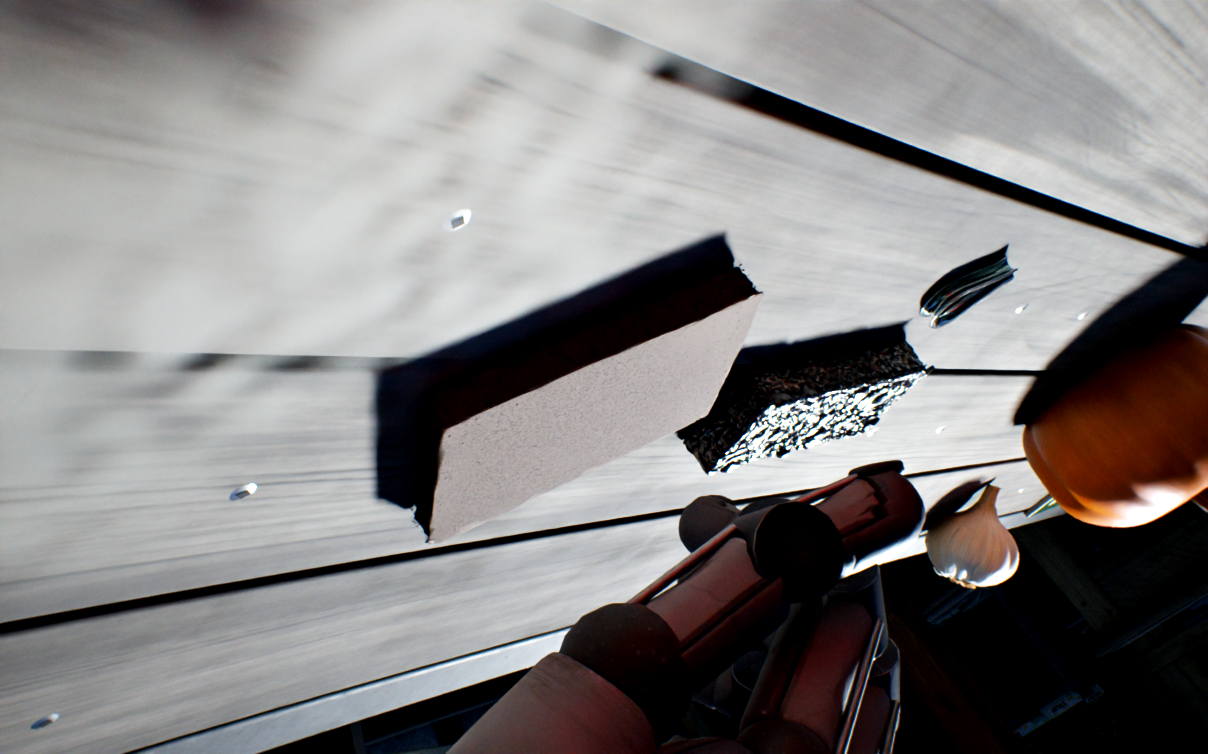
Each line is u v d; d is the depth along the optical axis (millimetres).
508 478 338
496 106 223
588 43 226
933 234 402
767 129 285
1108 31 347
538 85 225
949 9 288
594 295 305
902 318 456
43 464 238
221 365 246
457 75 211
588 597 535
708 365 352
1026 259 479
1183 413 667
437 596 424
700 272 328
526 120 230
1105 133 413
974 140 358
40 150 178
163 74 178
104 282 206
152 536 284
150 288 212
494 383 301
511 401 299
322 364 266
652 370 332
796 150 301
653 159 268
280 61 187
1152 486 677
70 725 343
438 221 242
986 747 2622
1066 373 711
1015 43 321
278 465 288
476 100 219
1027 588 6777
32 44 164
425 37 199
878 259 393
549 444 334
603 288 304
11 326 203
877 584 223
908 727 7184
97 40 168
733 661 199
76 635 303
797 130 294
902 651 2726
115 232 198
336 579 363
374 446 307
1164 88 408
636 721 183
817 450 547
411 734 2959
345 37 190
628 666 187
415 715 2953
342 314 249
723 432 420
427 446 311
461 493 328
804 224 340
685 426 384
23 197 183
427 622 441
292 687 418
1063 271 521
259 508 301
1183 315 735
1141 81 392
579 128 243
